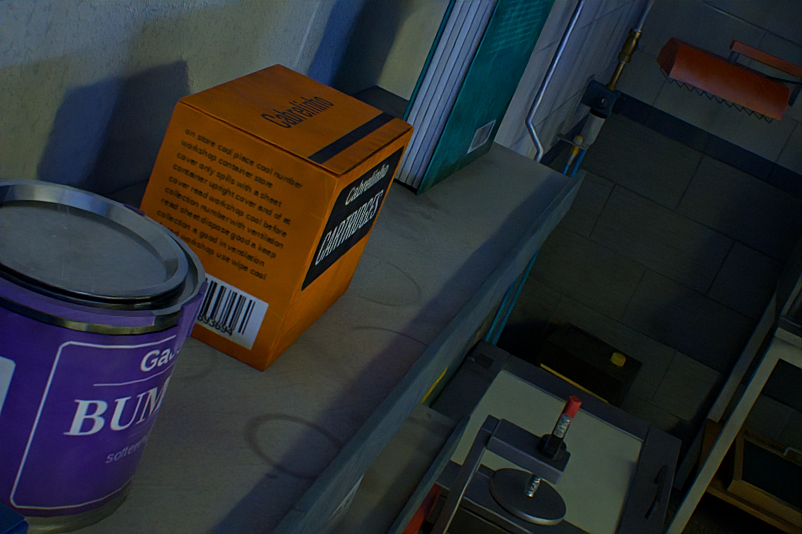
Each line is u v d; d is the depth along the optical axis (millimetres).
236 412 589
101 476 466
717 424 4347
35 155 654
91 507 471
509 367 2449
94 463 459
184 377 599
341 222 644
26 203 484
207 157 609
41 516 457
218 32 806
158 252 489
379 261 823
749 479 3991
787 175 4152
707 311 4337
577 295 4457
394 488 1129
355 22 1079
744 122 4150
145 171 800
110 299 434
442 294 814
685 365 4405
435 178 1001
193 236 621
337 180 595
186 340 632
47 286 426
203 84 823
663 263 4341
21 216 472
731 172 4200
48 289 426
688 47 3455
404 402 661
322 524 580
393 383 676
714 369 4381
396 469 1160
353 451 574
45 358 428
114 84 701
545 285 4485
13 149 630
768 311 4216
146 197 623
